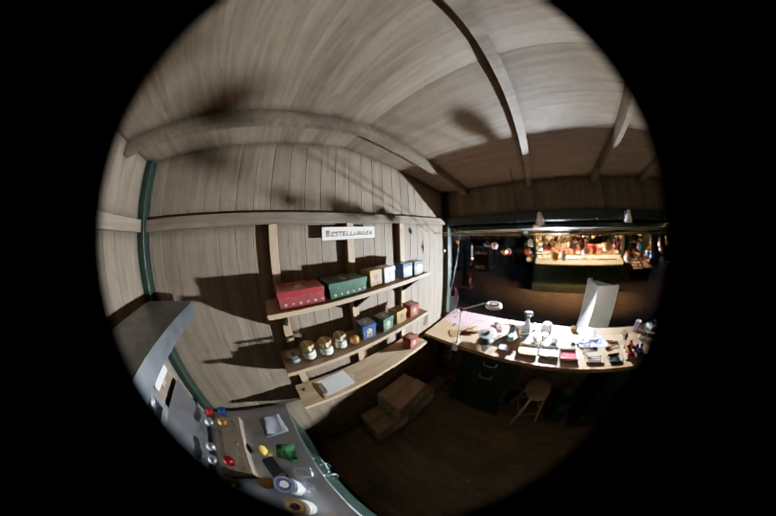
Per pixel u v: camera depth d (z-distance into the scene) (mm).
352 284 789
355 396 984
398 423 868
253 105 359
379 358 1023
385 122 727
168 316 176
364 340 852
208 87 149
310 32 162
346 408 912
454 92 464
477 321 1506
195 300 405
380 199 1188
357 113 630
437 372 1701
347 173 1009
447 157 1021
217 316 481
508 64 232
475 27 120
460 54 267
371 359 1012
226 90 215
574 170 610
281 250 751
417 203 1473
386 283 960
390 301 1246
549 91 233
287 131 628
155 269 232
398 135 838
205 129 272
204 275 461
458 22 137
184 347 277
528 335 959
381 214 1193
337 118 630
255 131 520
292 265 789
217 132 376
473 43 203
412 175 1397
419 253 1483
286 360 596
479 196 1476
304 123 538
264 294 676
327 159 913
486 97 436
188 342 309
